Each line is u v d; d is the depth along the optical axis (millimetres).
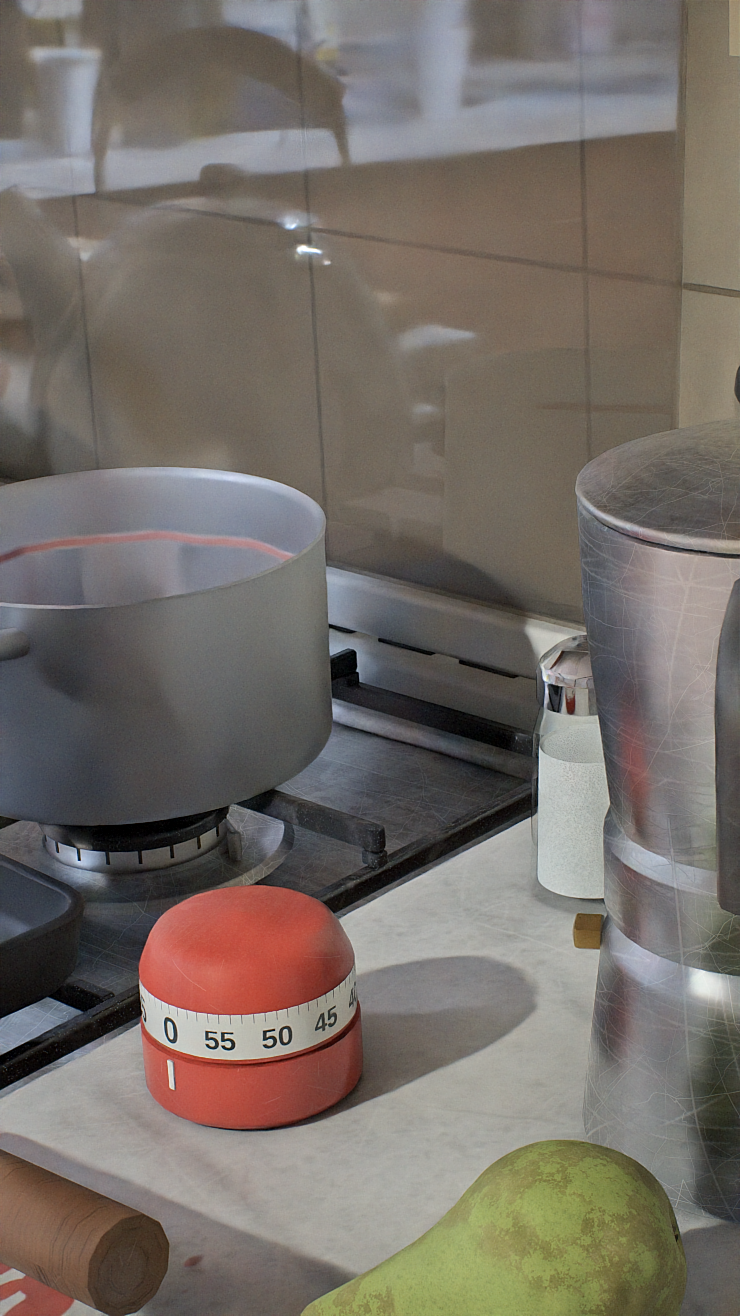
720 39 1026
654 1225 655
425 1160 775
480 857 955
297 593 1003
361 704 1152
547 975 873
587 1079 776
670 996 729
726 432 723
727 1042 722
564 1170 660
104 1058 838
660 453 713
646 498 692
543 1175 659
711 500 683
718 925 713
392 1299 667
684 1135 735
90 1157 786
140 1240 675
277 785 1018
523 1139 783
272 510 1084
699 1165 734
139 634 966
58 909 887
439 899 927
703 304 1068
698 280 1066
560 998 859
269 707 1002
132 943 1001
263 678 996
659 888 721
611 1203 652
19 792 995
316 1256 734
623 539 689
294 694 1013
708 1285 712
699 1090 729
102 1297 669
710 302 1065
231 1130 795
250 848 1062
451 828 1017
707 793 701
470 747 1133
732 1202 733
